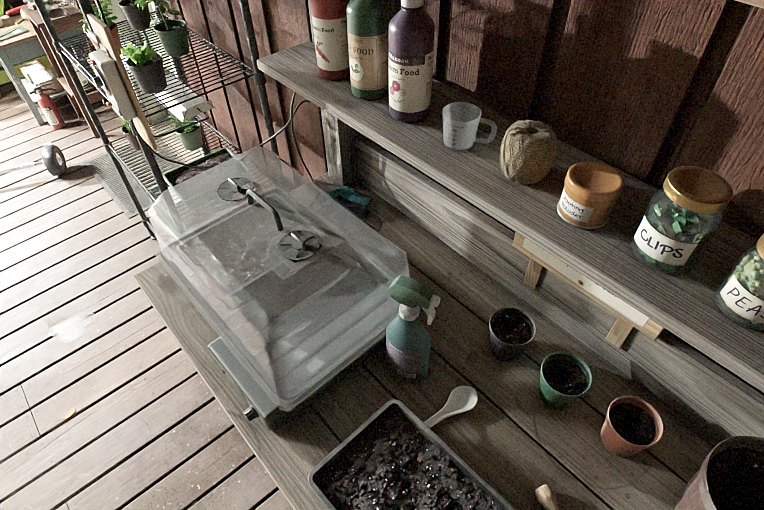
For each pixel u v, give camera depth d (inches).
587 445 32.07
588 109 29.12
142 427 68.63
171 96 54.28
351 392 35.23
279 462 31.86
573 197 24.30
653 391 34.11
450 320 39.38
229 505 61.22
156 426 68.70
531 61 30.48
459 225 42.09
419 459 30.22
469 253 43.04
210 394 72.02
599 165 24.87
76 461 65.35
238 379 33.88
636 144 27.87
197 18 67.73
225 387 35.72
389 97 32.05
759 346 19.97
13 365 76.04
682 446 31.76
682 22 22.87
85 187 107.33
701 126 24.61
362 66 32.64
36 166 108.41
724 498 27.31
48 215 101.14
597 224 24.84
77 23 104.74
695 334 20.57
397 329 32.26
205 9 64.15
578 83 28.76
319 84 36.44
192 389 72.64
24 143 120.69
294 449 32.44
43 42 113.14
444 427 33.25
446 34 35.23
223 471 64.19
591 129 29.65
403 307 30.77
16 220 100.30
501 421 33.42
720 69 22.97
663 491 29.87
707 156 25.12
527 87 31.71
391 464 29.96
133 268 90.48
